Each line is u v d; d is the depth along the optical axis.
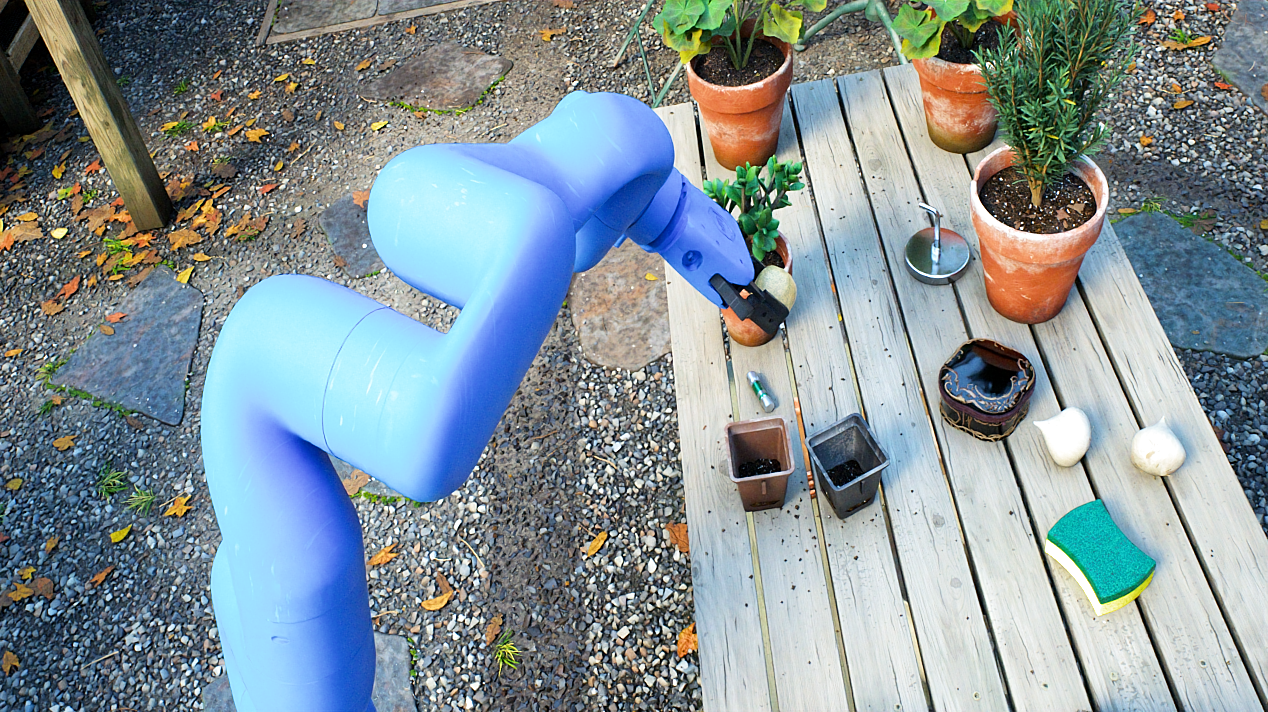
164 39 3.877
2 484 2.579
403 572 2.241
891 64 3.107
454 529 2.300
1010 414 1.184
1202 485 1.140
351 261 2.907
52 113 3.665
